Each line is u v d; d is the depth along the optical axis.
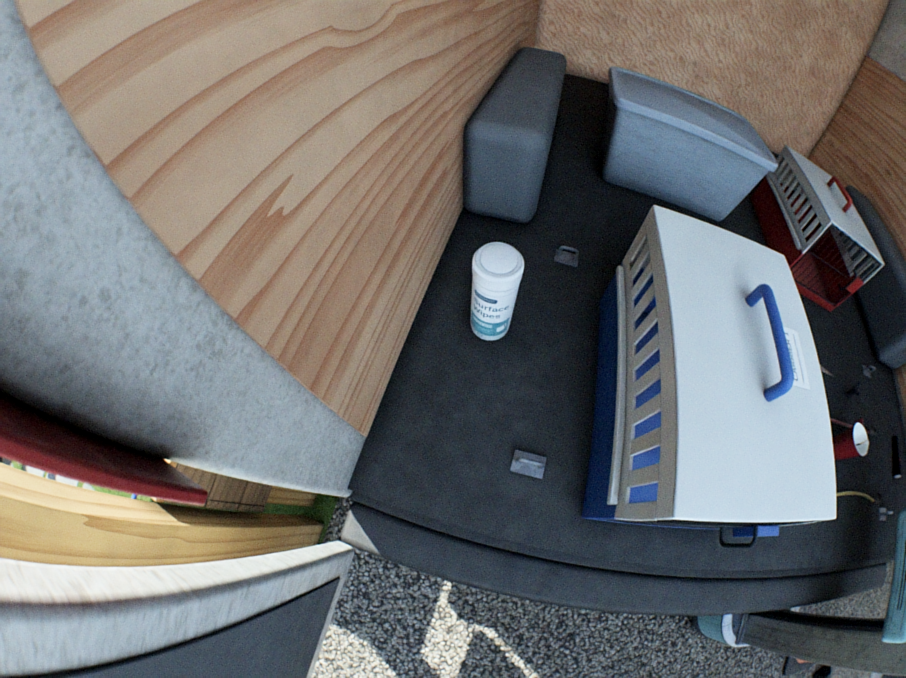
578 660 0.790
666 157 0.780
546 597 0.535
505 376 0.649
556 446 0.583
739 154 0.646
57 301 0.086
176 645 0.127
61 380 0.093
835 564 0.385
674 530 0.497
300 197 0.250
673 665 0.729
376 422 0.606
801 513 0.245
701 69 1.132
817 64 0.713
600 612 0.871
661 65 1.219
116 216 0.109
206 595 0.169
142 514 0.342
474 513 0.531
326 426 0.425
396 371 0.654
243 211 0.195
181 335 0.176
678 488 0.278
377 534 0.596
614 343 0.578
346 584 0.929
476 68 0.593
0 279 0.052
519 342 0.683
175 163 0.129
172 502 0.423
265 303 0.247
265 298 0.245
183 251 0.156
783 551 0.438
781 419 0.303
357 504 0.626
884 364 0.633
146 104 0.095
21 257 0.061
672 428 0.320
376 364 0.538
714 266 0.416
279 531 0.734
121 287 0.124
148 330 0.149
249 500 0.659
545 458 0.570
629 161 0.846
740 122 0.730
